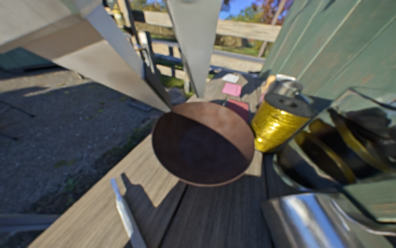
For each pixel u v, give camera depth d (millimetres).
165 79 2485
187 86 2040
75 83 1924
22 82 1740
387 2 186
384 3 190
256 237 112
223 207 129
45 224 425
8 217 334
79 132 1125
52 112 1303
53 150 947
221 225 116
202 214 121
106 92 1810
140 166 155
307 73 337
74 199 710
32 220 387
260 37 1171
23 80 1795
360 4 237
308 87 310
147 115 1470
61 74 2140
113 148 1024
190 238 106
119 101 1650
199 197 134
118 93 1831
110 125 1251
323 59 290
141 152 172
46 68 2278
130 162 157
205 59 54
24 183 745
